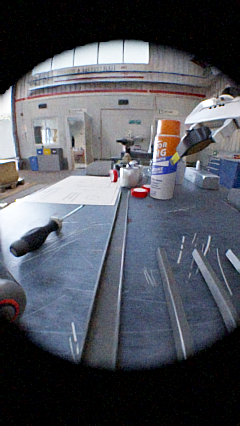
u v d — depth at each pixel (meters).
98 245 0.253
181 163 0.677
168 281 0.165
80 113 5.174
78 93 4.906
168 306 0.144
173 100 4.814
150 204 0.444
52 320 0.132
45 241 0.257
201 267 0.194
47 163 5.585
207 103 0.317
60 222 0.280
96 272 0.198
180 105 4.859
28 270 0.191
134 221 0.339
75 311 0.144
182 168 0.690
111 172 0.691
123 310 0.149
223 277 0.189
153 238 0.278
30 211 0.371
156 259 0.225
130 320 0.139
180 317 0.126
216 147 4.164
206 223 0.339
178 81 4.551
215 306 0.149
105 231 0.296
